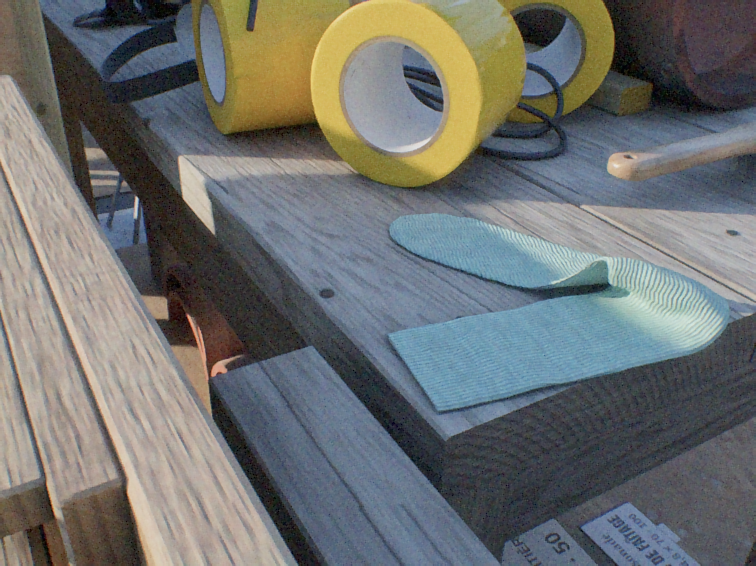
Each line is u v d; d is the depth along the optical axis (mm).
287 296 447
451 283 428
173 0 977
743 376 572
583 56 634
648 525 993
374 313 399
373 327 388
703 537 1330
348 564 263
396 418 356
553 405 348
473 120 494
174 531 173
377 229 485
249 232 481
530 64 647
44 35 613
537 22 802
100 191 2544
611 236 484
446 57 482
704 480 1449
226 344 1311
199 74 663
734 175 579
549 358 362
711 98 693
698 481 1447
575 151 616
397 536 274
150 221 1548
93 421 206
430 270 440
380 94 575
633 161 484
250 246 486
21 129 402
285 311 457
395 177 540
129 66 807
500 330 379
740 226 501
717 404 571
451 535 275
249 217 496
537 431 351
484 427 328
